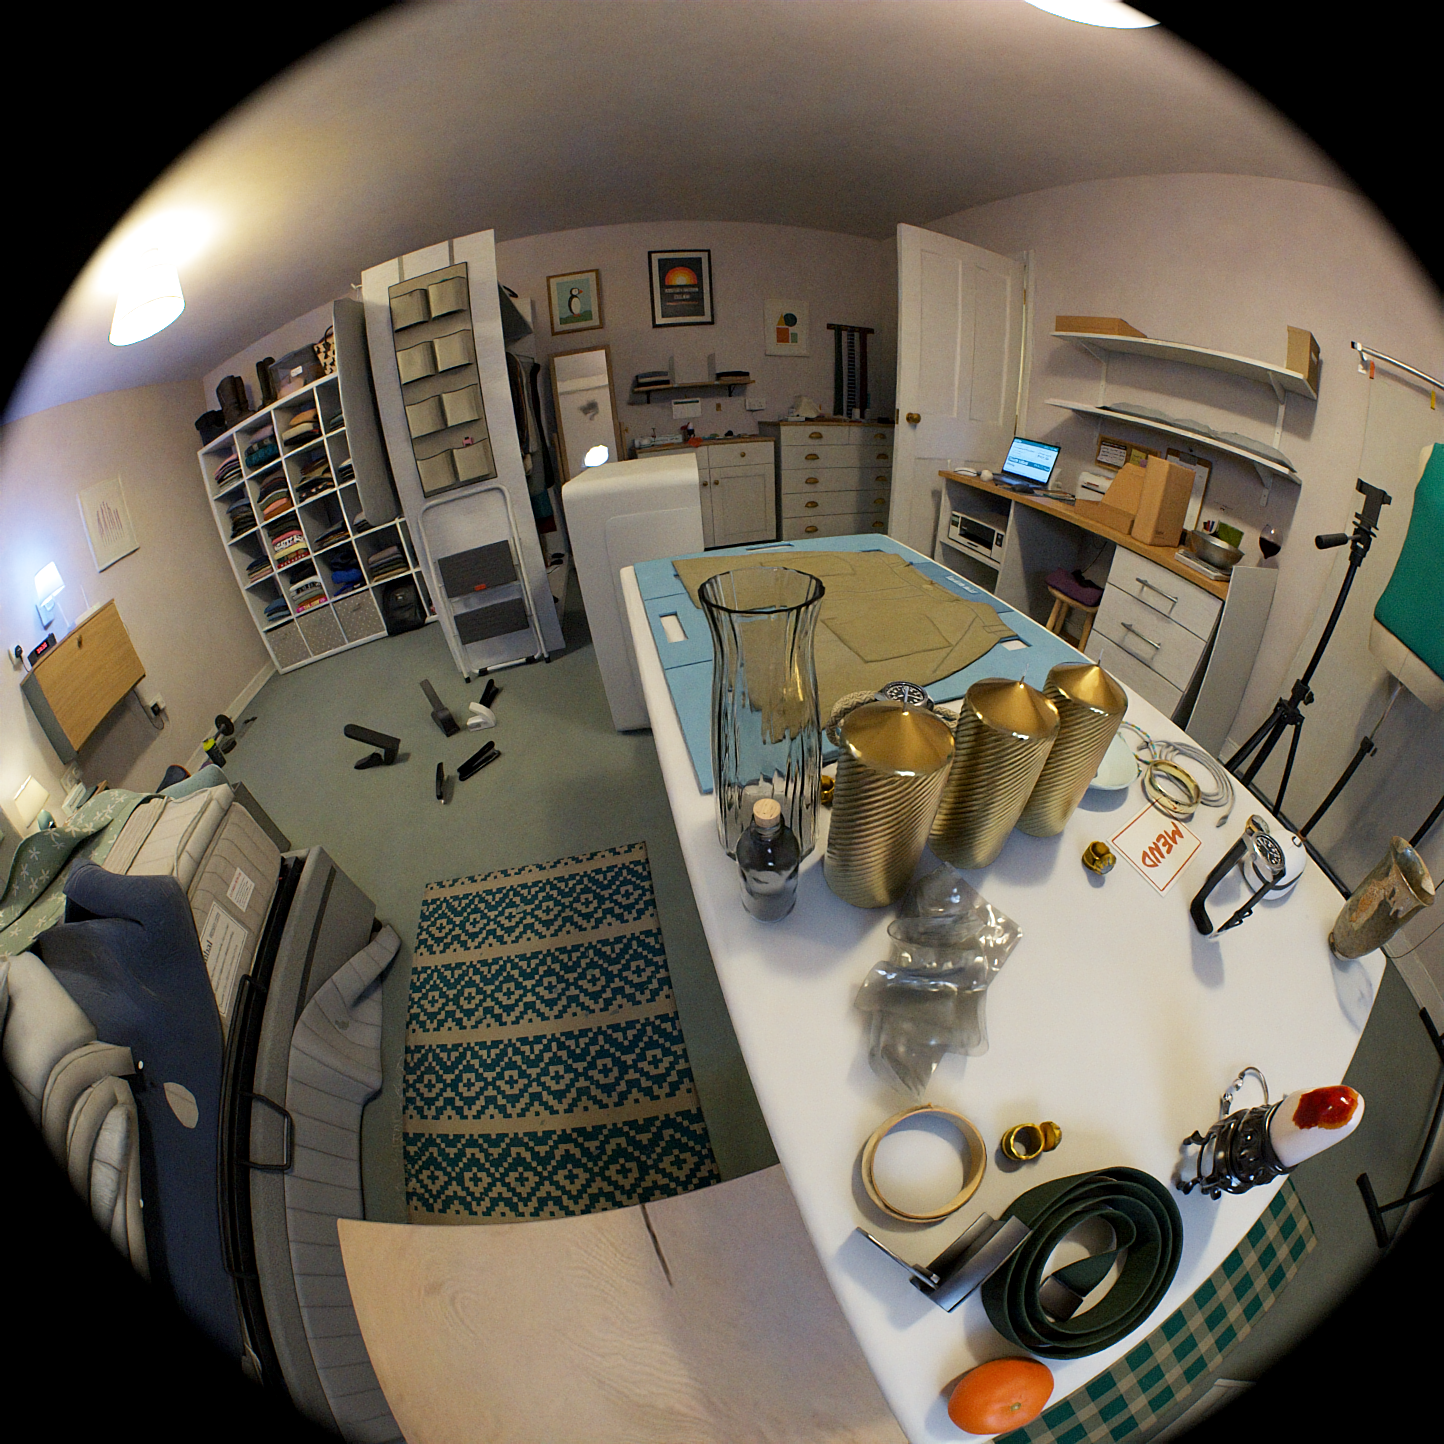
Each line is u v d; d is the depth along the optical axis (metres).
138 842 0.411
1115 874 0.309
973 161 0.922
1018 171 0.893
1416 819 0.464
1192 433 0.976
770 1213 0.382
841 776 0.263
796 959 0.286
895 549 0.907
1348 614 0.689
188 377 0.928
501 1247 0.309
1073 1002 0.238
